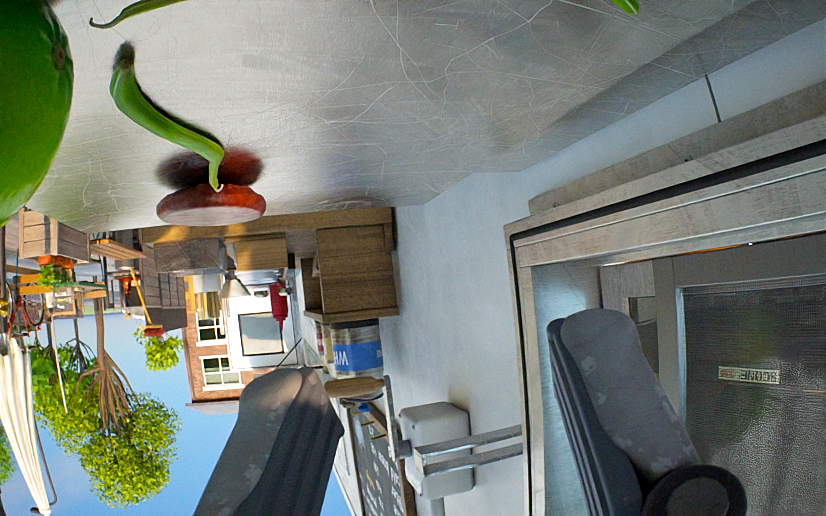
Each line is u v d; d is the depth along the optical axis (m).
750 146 0.150
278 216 0.809
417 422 0.584
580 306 0.357
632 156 0.284
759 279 0.193
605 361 0.057
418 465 0.402
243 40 0.111
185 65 0.117
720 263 0.221
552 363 0.071
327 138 0.204
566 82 0.161
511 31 0.122
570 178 0.358
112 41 0.093
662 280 0.270
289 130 0.187
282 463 0.059
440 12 0.111
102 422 11.372
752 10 0.127
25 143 0.056
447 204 0.623
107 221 0.295
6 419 2.187
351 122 0.188
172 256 0.770
